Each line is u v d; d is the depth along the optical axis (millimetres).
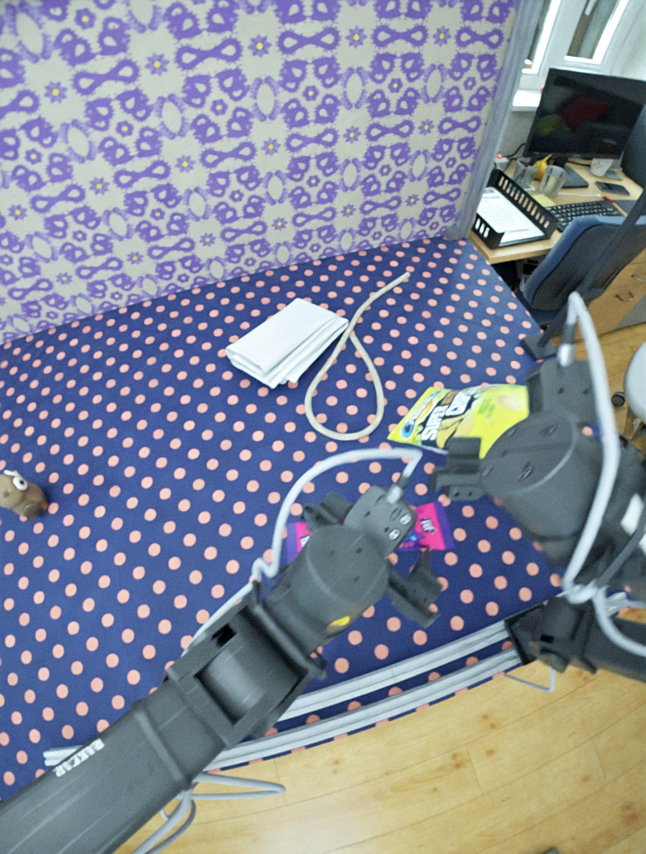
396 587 335
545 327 1367
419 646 483
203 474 614
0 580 531
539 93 1191
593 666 334
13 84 396
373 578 231
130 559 549
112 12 369
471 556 538
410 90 572
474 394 425
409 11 455
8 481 513
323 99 556
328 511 380
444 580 524
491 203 1118
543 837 856
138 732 163
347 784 991
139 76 451
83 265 690
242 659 209
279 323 705
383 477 602
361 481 600
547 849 836
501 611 499
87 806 128
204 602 519
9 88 398
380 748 1040
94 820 125
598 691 1065
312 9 432
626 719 1005
